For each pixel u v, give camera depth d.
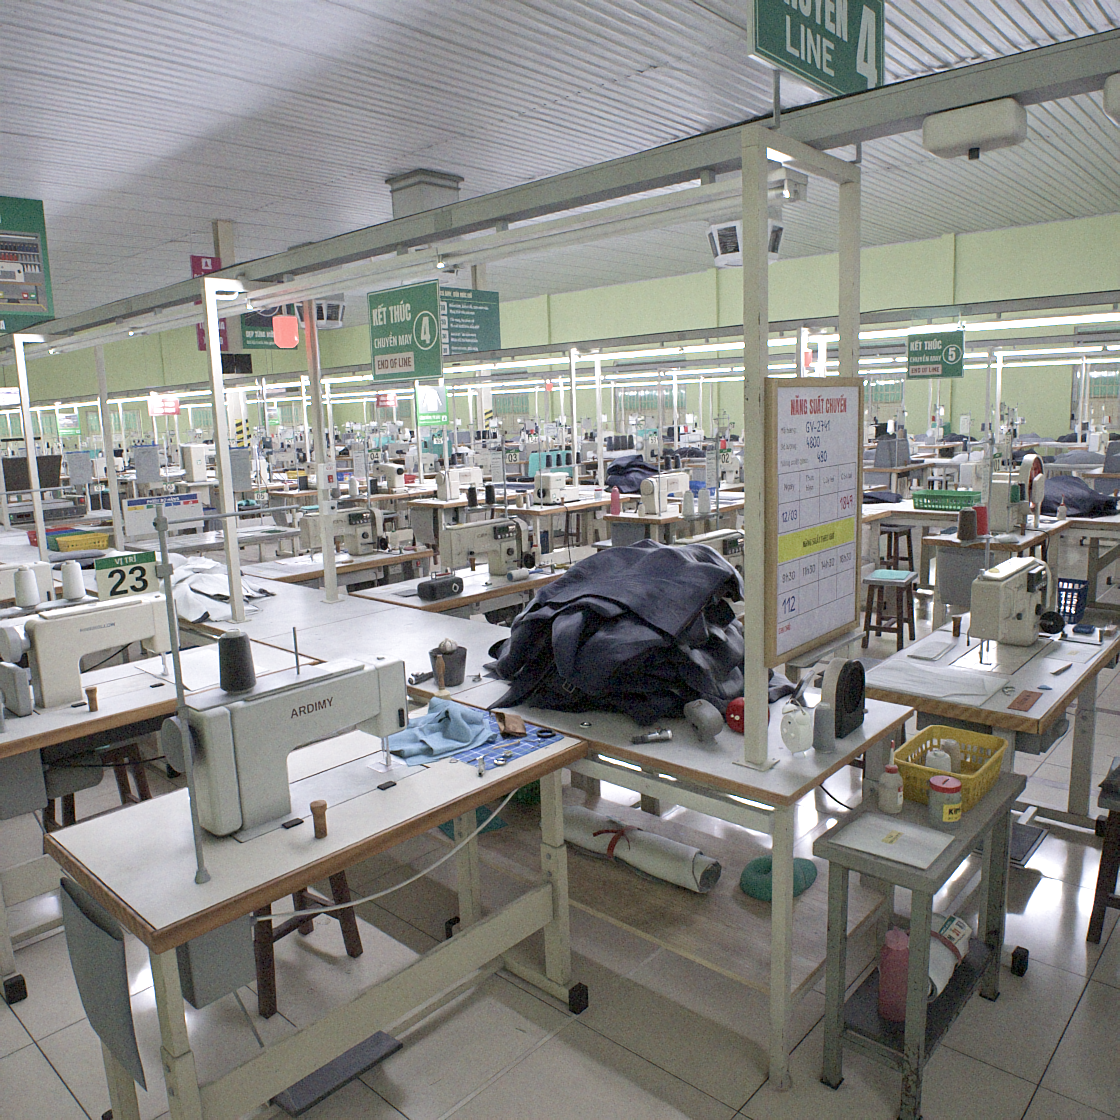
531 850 2.756
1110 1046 2.094
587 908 2.431
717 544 3.690
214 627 3.596
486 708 2.493
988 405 10.546
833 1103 1.973
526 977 2.428
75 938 1.668
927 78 1.742
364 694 1.989
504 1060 2.154
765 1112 1.957
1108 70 1.534
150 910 1.507
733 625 2.589
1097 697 4.540
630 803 3.431
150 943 1.447
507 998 2.389
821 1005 2.307
